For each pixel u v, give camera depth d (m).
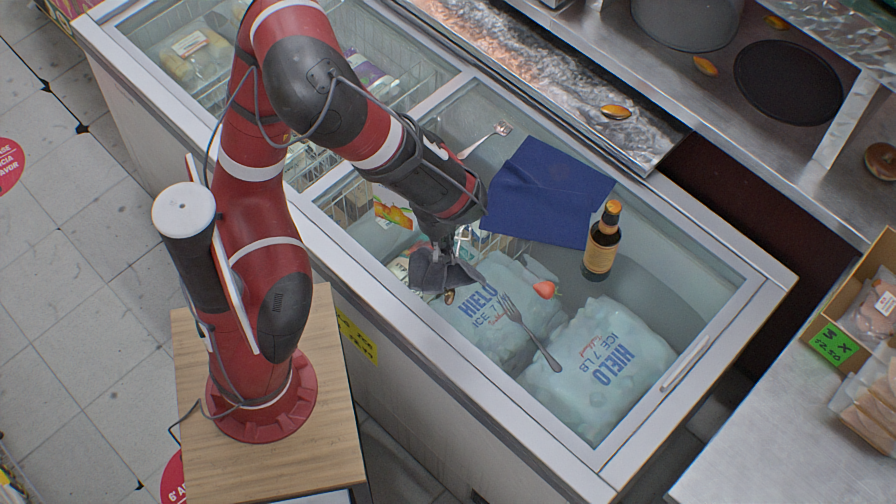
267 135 1.236
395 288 1.716
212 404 1.552
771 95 1.836
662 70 1.870
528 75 1.954
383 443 2.415
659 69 1.871
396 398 2.024
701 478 1.504
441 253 1.594
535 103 1.969
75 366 2.512
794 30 1.954
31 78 3.122
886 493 1.485
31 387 2.471
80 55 3.184
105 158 2.923
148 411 2.445
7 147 2.946
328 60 1.003
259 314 1.277
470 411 1.647
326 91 0.993
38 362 2.514
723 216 2.113
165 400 2.465
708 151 2.005
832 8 1.448
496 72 2.015
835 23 1.464
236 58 1.155
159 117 1.986
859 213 1.681
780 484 1.497
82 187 2.857
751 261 1.757
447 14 2.054
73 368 2.508
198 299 1.192
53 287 2.652
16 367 2.503
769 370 1.616
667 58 1.890
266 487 1.483
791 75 1.871
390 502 2.326
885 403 1.429
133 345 2.554
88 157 2.925
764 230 2.029
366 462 2.385
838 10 1.442
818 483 1.497
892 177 1.702
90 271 2.686
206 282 1.147
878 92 1.550
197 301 1.201
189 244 1.062
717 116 1.804
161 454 2.378
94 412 2.437
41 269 2.685
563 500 1.603
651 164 1.828
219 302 1.200
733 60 1.894
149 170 2.492
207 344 1.328
